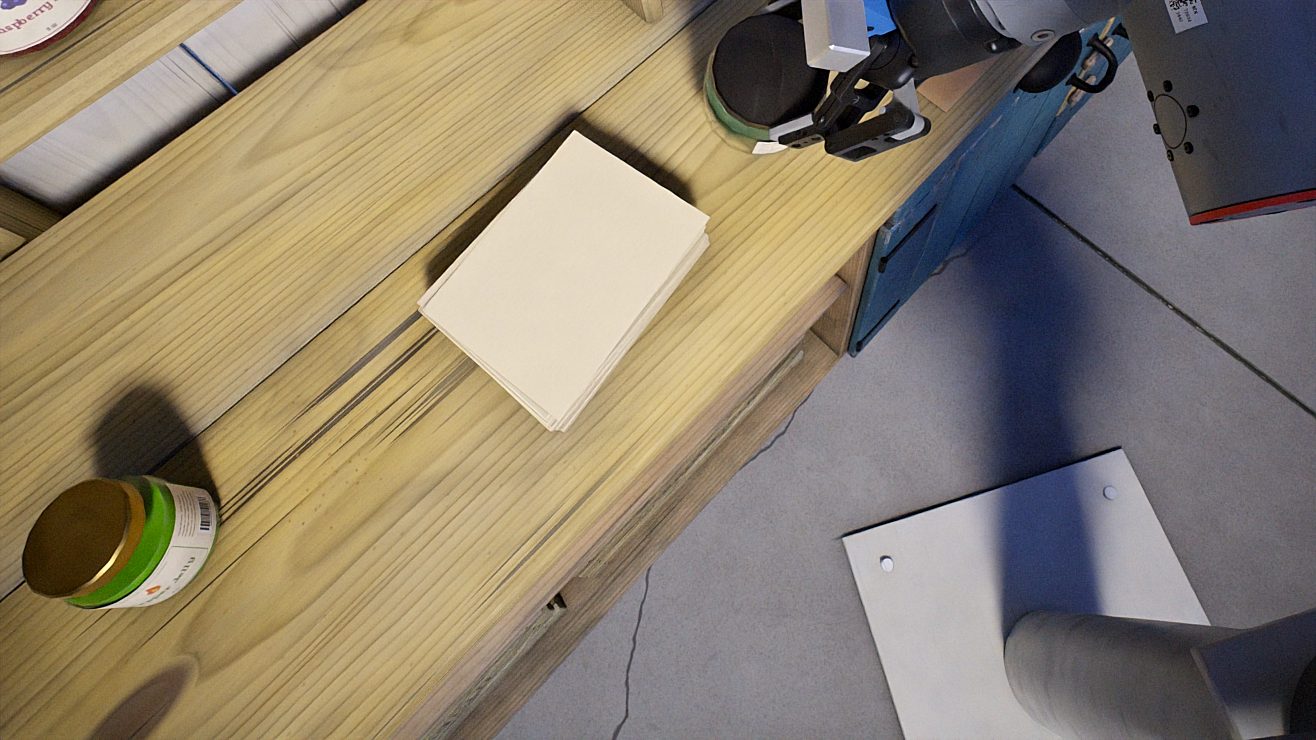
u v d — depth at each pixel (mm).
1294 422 1320
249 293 657
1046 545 1248
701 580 1268
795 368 1316
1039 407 1358
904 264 1064
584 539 895
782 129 547
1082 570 1229
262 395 615
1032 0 432
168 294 661
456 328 582
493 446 586
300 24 878
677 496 1235
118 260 680
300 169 711
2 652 545
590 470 573
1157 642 751
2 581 566
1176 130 378
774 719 1176
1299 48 351
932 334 1430
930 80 710
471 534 558
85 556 488
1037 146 1359
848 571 1260
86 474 596
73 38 419
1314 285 1424
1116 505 1268
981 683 1170
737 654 1217
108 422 614
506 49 759
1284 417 1324
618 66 740
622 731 1181
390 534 562
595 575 1171
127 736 517
